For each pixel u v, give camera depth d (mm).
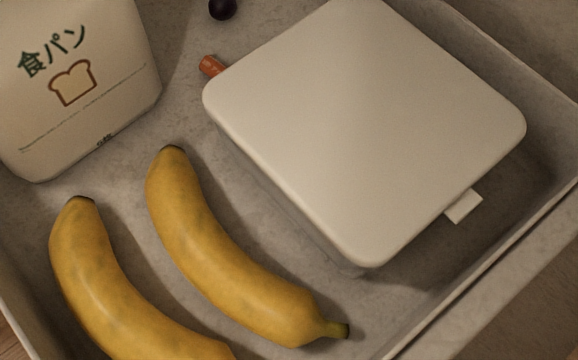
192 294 347
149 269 354
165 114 408
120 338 297
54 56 301
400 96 336
